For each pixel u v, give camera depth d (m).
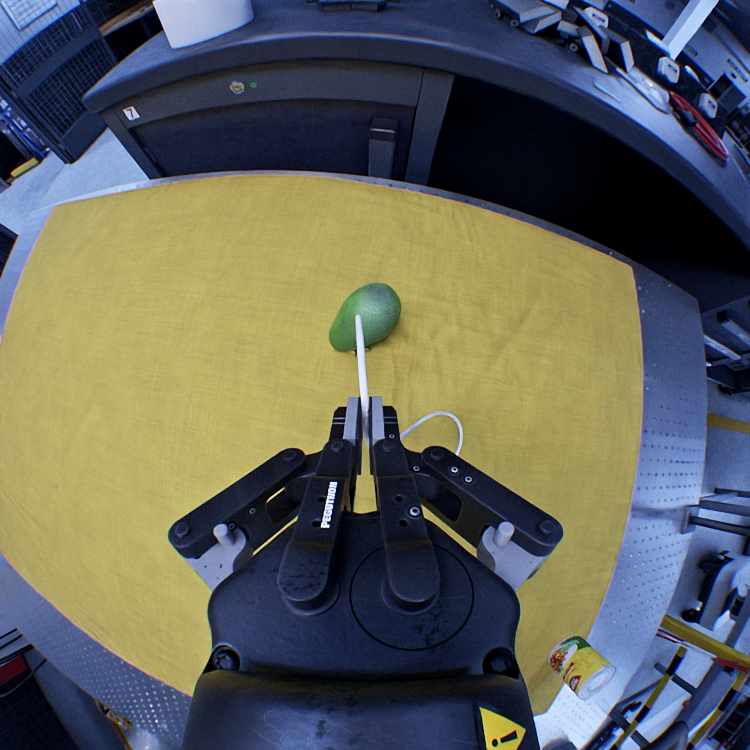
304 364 0.355
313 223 0.387
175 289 0.363
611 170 0.770
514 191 1.093
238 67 0.249
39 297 0.351
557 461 0.349
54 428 0.317
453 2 0.261
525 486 0.343
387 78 0.283
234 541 0.077
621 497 0.344
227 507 0.082
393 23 0.214
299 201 0.392
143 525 0.309
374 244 0.384
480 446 0.349
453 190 1.189
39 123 0.731
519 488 0.342
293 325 0.362
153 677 0.253
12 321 0.339
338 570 0.066
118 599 0.280
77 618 0.255
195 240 0.377
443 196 0.406
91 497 0.307
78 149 1.275
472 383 0.361
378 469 0.100
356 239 0.385
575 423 0.359
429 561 0.060
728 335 0.617
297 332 0.361
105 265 0.366
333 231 0.385
